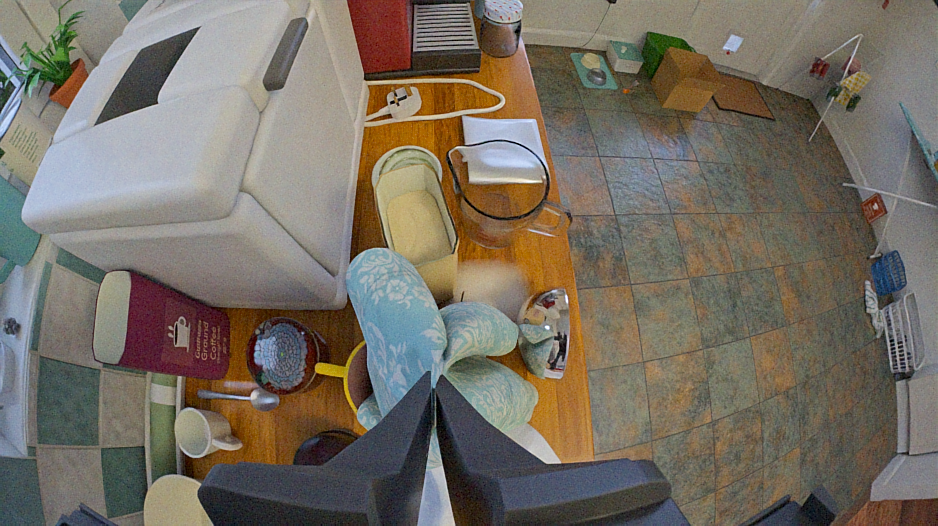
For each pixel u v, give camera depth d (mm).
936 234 884
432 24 563
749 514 901
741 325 1286
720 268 1404
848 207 1628
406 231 322
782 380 1162
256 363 283
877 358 1140
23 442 106
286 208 240
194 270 242
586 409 359
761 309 1316
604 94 1829
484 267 428
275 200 222
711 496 971
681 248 1443
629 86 1879
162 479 220
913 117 999
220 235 184
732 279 1381
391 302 142
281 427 337
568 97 1799
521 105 543
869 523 625
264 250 213
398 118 510
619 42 1912
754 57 1971
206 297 329
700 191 1581
